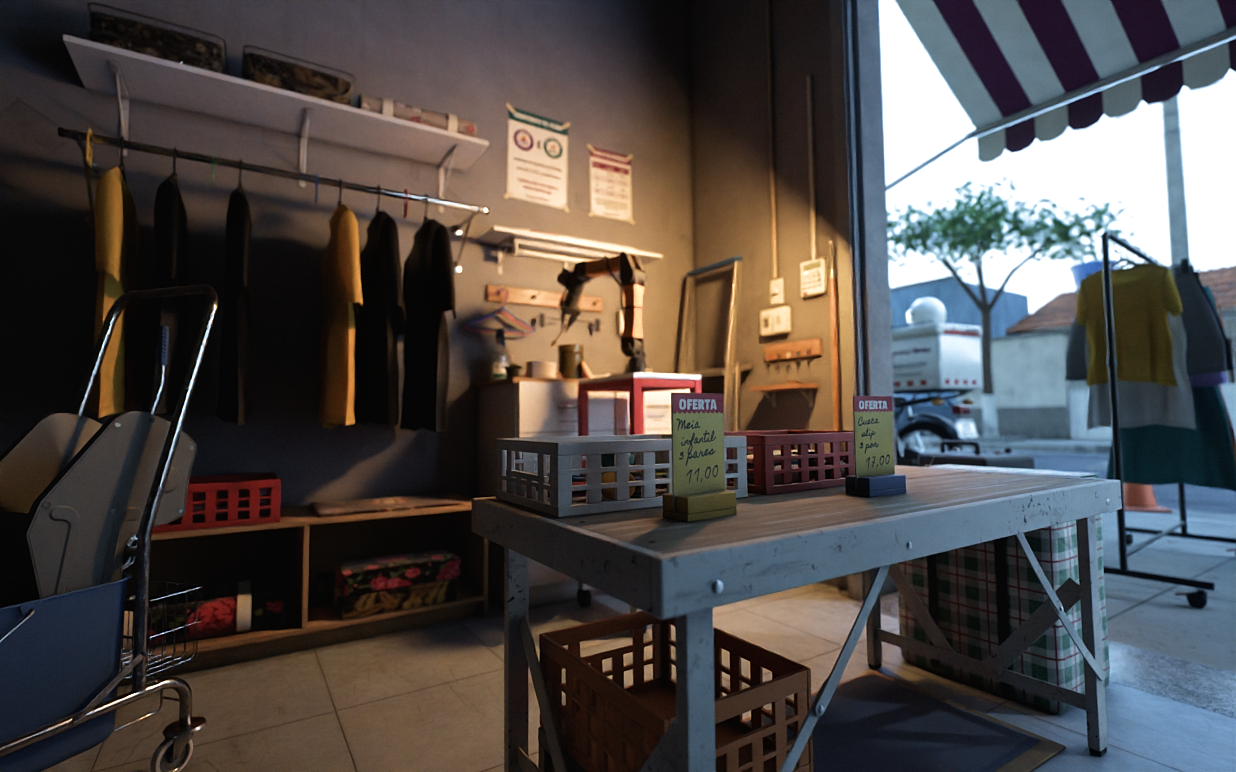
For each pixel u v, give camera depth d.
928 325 4.256
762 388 2.692
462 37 2.648
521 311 2.732
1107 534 3.466
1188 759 1.220
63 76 1.911
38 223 1.860
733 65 3.076
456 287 2.572
